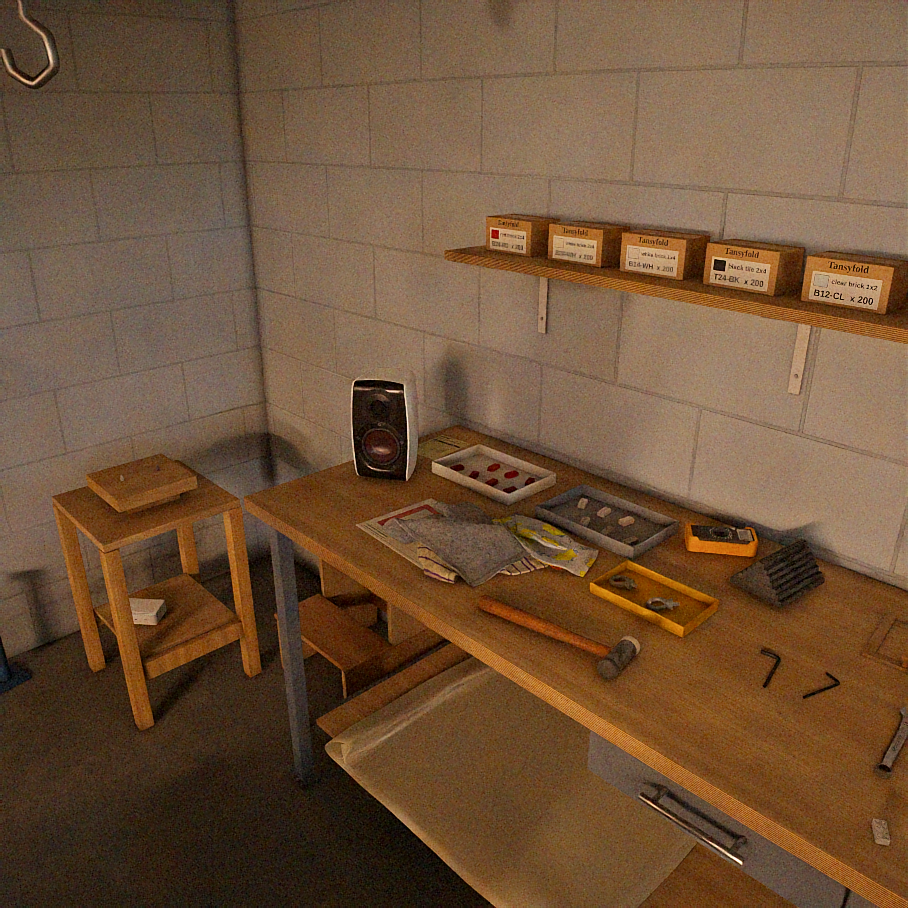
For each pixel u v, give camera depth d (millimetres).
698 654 1293
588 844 1740
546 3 1694
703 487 1745
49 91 2254
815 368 1488
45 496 2597
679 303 1664
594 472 1965
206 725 2374
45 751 2256
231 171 2726
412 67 2039
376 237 2334
